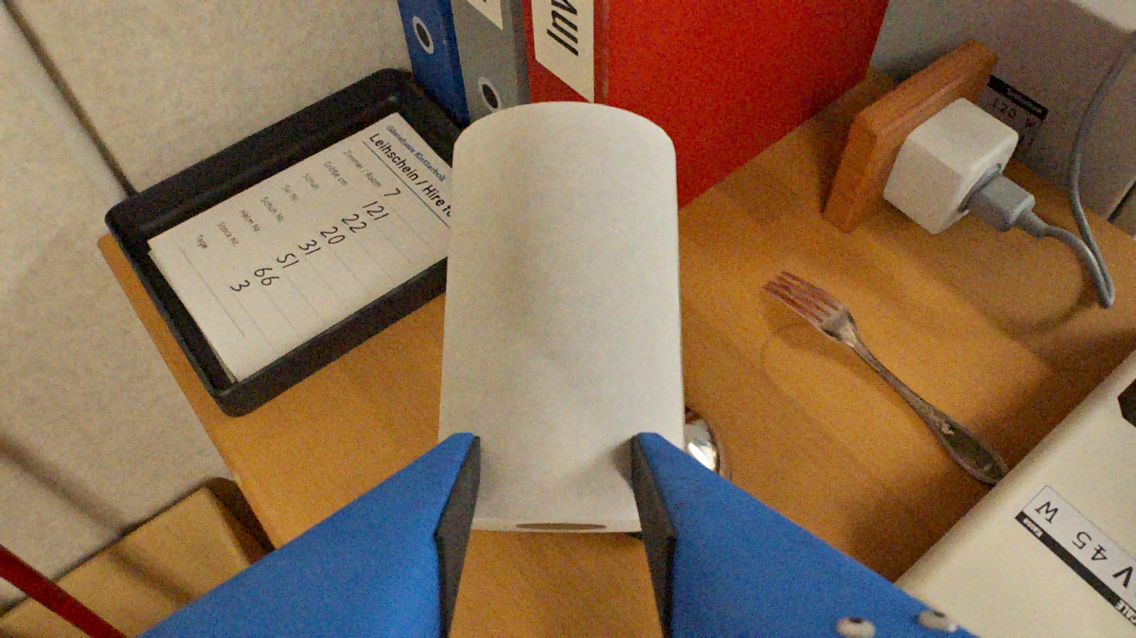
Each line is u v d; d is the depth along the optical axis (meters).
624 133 0.173
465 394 0.161
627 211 0.168
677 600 0.102
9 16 0.485
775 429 0.524
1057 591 0.411
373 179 0.643
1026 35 0.624
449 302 0.175
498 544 0.489
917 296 0.576
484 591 0.474
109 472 0.810
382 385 0.550
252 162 0.649
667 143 0.183
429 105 0.648
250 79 0.631
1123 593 0.409
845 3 0.591
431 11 0.602
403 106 0.688
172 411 0.811
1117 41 0.572
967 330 0.559
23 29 0.508
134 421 0.787
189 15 0.569
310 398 0.547
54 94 0.528
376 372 0.556
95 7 0.527
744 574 0.091
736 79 0.559
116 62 0.558
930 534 0.484
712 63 0.527
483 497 0.152
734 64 0.545
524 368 0.156
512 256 0.163
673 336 0.170
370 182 0.641
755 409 0.532
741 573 0.091
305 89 0.668
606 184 0.167
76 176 0.593
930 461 0.509
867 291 0.579
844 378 0.542
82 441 0.762
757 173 0.643
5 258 0.598
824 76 0.643
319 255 0.603
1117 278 0.579
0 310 0.623
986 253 0.594
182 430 0.838
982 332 0.558
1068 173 0.595
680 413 0.168
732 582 0.089
